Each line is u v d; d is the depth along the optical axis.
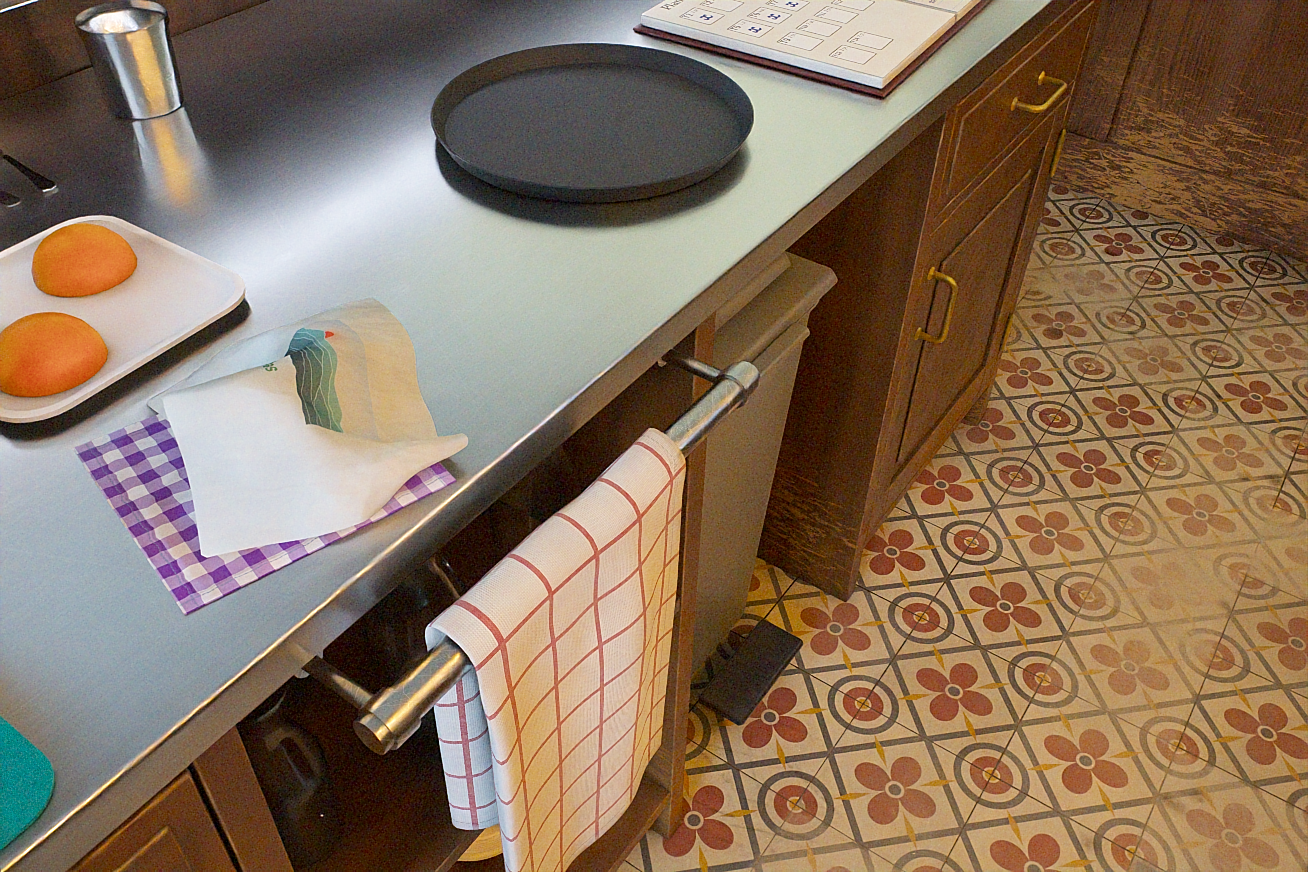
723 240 0.907
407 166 0.989
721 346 1.247
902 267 1.375
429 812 0.965
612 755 0.881
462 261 0.877
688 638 1.213
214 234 0.899
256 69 1.134
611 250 0.893
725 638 1.728
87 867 0.573
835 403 1.563
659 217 0.932
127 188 0.951
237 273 0.858
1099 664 1.705
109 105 1.045
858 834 1.488
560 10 1.267
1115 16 2.530
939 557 1.863
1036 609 1.783
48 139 1.014
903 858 1.464
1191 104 2.545
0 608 0.610
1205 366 2.269
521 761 0.738
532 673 0.715
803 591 1.802
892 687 1.666
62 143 1.009
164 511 0.666
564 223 0.922
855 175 1.022
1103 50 2.585
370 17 1.241
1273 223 2.565
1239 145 2.533
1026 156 1.602
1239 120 2.504
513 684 0.693
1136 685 1.677
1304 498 1.986
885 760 1.573
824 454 1.631
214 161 0.989
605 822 0.938
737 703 1.568
